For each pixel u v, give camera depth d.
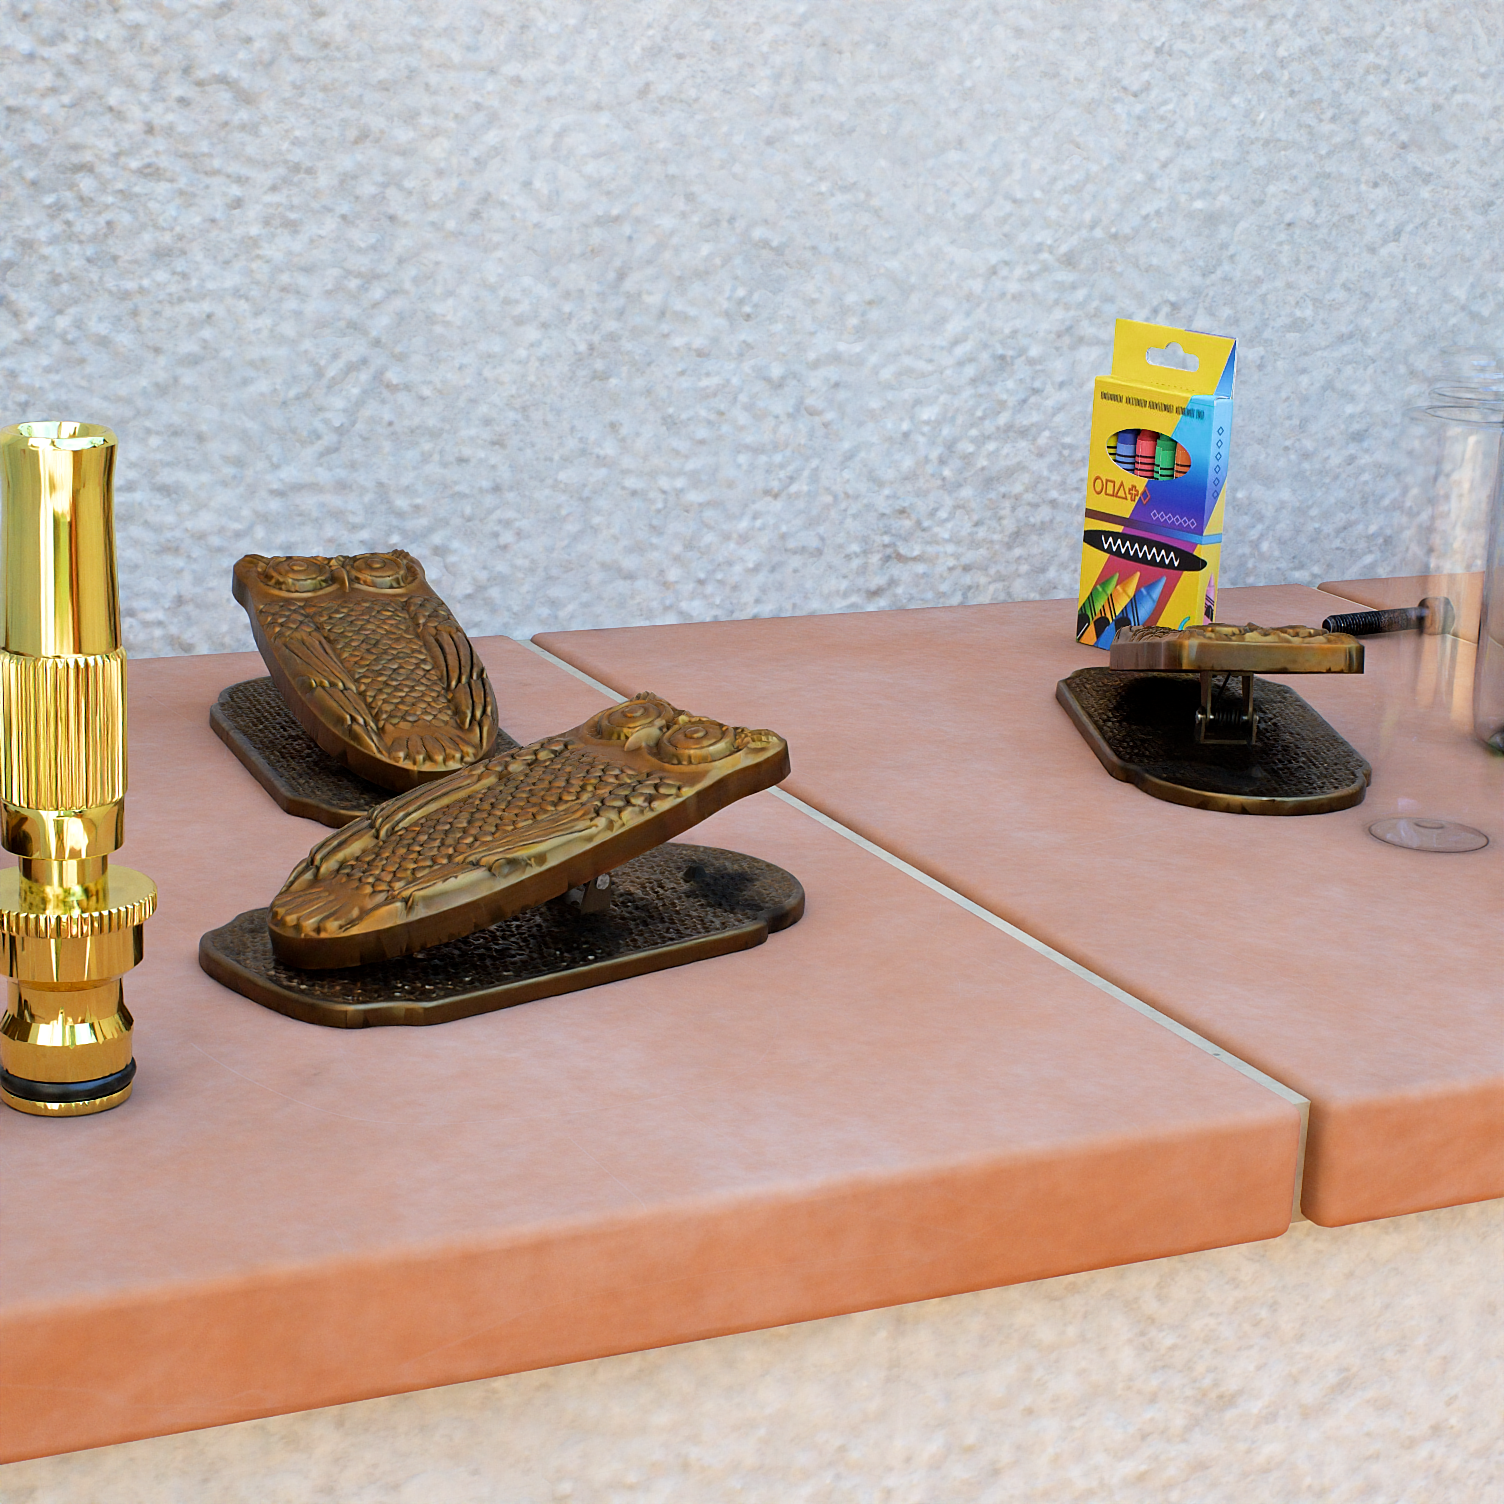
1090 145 1.053
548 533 0.999
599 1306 0.561
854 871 0.765
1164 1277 0.643
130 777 0.817
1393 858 0.796
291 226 0.937
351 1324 0.539
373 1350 0.542
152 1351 0.523
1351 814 0.835
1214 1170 0.617
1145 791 0.846
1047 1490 0.643
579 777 0.701
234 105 0.920
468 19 0.946
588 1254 0.557
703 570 1.027
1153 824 0.817
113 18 0.898
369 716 0.801
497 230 0.967
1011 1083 0.629
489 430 0.982
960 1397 0.627
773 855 0.775
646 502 1.012
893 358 1.040
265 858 0.753
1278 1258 0.655
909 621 1.043
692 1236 0.566
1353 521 1.144
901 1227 0.586
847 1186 0.579
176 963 0.677
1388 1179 0.639
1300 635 0.843
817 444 1.035
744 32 0.987
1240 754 0.872
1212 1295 0.650
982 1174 0.592
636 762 0.708
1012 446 1.069
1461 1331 0.685
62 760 0.570
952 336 1.048
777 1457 0.610
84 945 0.578
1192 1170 0.615
